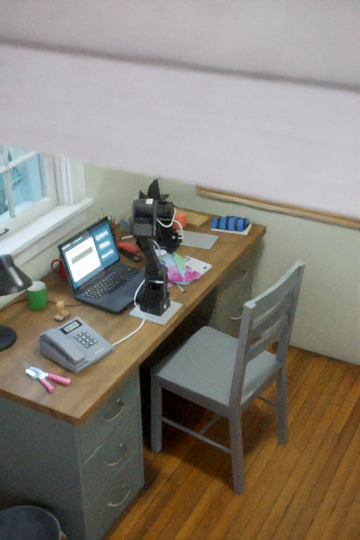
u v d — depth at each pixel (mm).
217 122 658
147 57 689
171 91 667
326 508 3019
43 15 724
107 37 700
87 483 2668
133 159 722
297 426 3448
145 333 2821
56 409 2441
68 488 2675
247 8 621
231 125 653
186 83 655
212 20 641
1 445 2760
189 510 3014
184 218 3563
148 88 677
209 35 649
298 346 3990
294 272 2838
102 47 708
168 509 3019
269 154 648
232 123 651
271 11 613
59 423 2522
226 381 3023
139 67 671
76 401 2475
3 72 751
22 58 731
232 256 3351
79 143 745
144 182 3813
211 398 2933
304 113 615
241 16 627
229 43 643
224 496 3078
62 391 2522
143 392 3671
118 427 2787
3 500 2936
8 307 2987
